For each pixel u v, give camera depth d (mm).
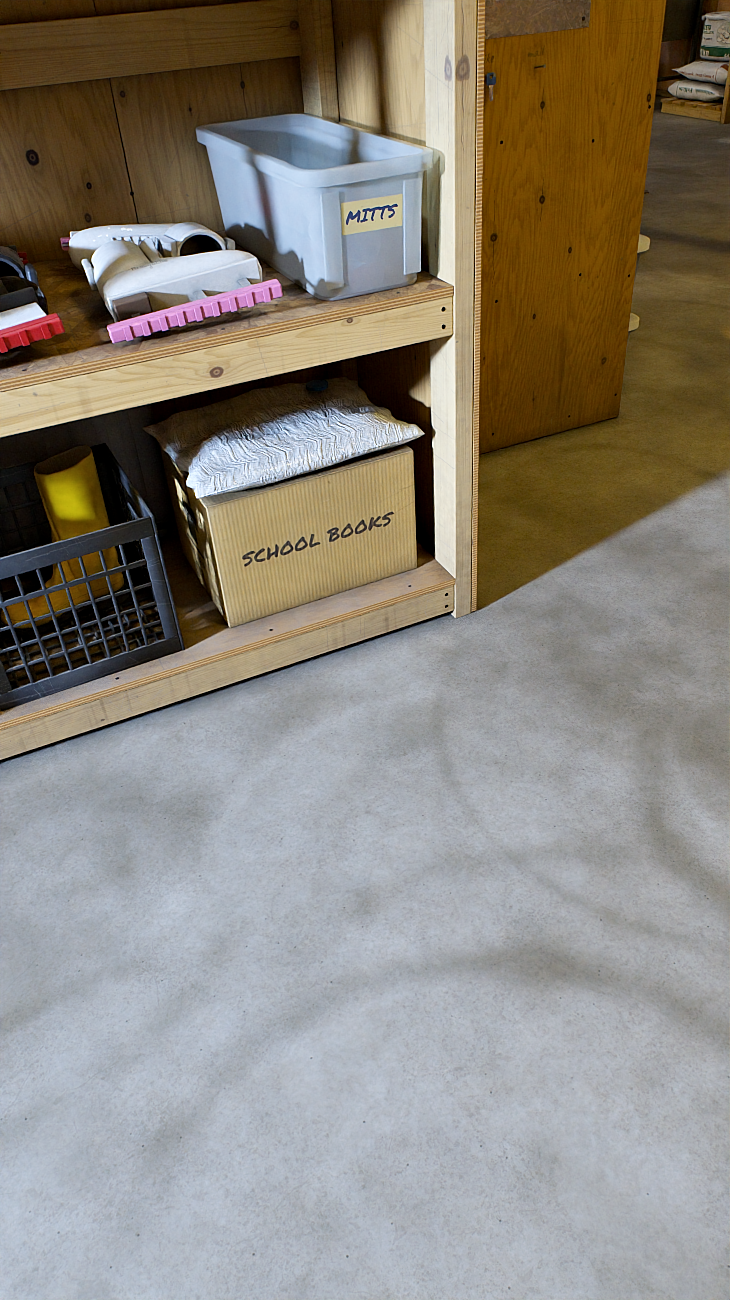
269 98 1739
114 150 1677
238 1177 1037
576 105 2005
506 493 2255
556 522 2131
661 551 2007
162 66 1620
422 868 1364
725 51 6023
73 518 1638
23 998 1233
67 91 1598
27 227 1685
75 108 1616
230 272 1376
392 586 1784
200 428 1677
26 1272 974
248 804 1488
